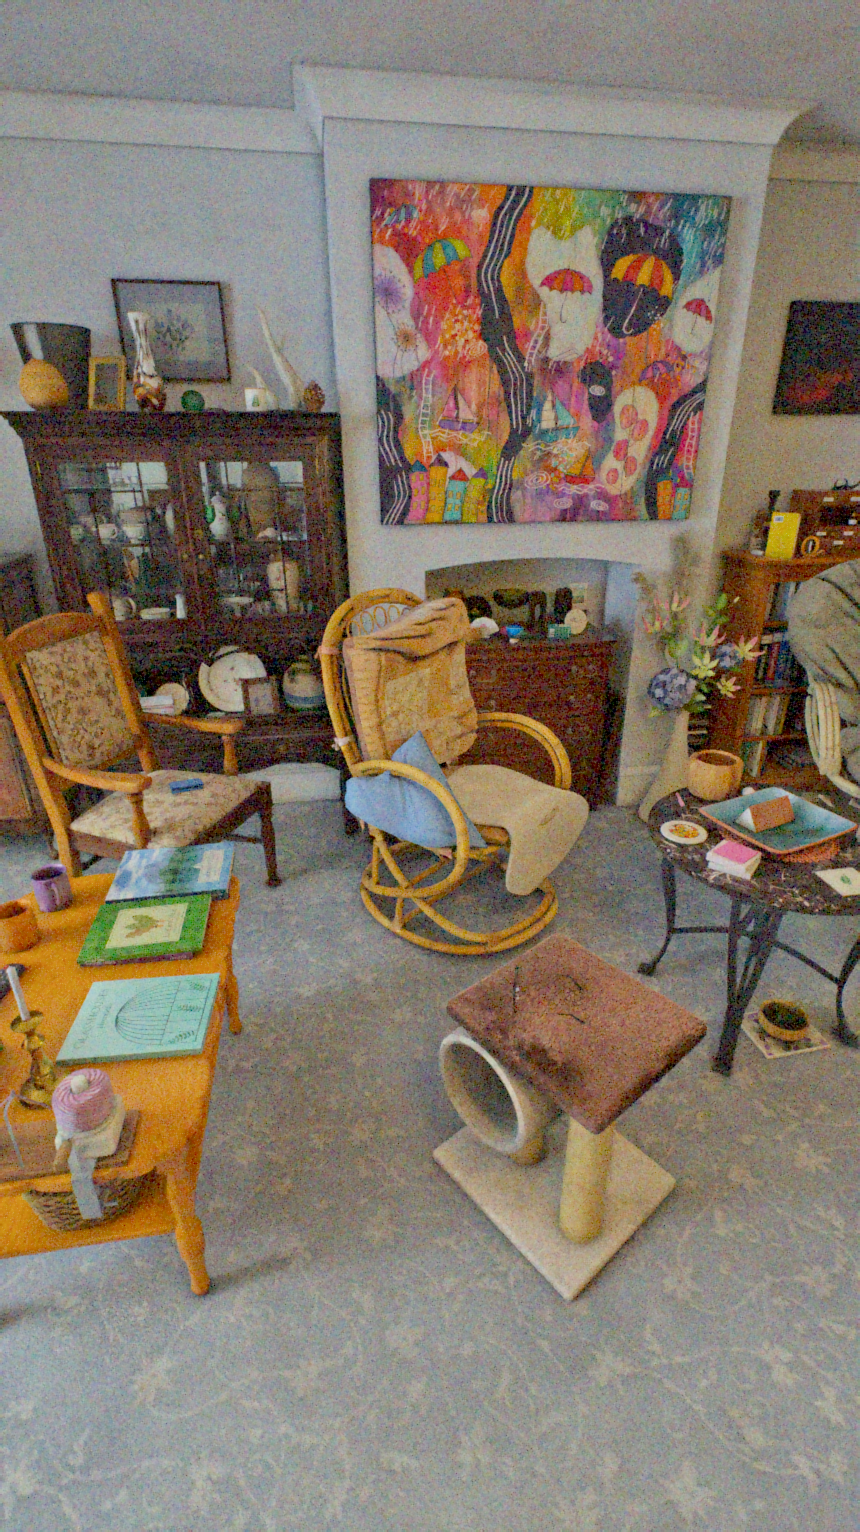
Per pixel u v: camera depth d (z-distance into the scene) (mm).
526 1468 1167
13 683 2111
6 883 2764
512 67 2091
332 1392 1262
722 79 2164
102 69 2091
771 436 3086
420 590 2816
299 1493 1140
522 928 2352
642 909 2589
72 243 2449
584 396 2589
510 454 2628
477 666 2918
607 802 3379
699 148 2373
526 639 2977
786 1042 1992
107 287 2513
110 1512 1120
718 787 2058
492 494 2675
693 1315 1372
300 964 2319
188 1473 1163
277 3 1788
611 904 2618
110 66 2075
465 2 1788
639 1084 1268
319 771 3363
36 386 2254
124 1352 1320
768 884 1683
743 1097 1834
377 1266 1457
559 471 2680
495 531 2770
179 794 2397
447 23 1875
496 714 2598
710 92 2242
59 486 2413
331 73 2095
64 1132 1099
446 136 2254
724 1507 1123
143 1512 1120
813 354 2949
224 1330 1352
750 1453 1183
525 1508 1122
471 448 2599
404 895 2366
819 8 1819
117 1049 1322
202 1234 1352
